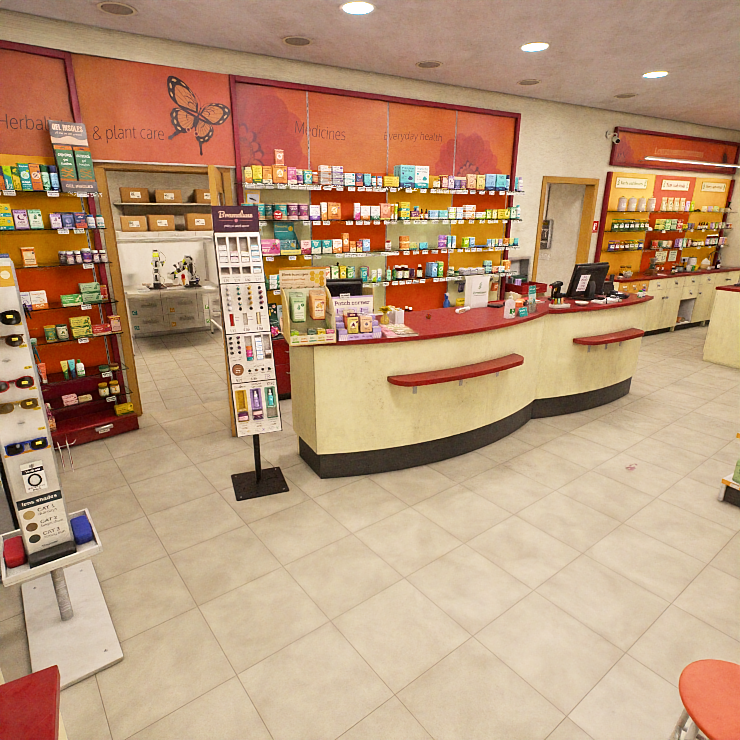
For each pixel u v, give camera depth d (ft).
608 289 15.627
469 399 11.758
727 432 13.569
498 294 20.147
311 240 14.715
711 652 6.786
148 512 9.862
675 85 16.343
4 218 10.669
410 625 7.205
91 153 12.027
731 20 10.783
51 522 6.515
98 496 10.404
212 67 12.829
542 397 14.163
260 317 9.908
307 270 10.112
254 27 11.330
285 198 14.739
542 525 9.513
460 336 11.050
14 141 11.070
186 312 23.814
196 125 12.984
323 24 11.127
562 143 19.573
